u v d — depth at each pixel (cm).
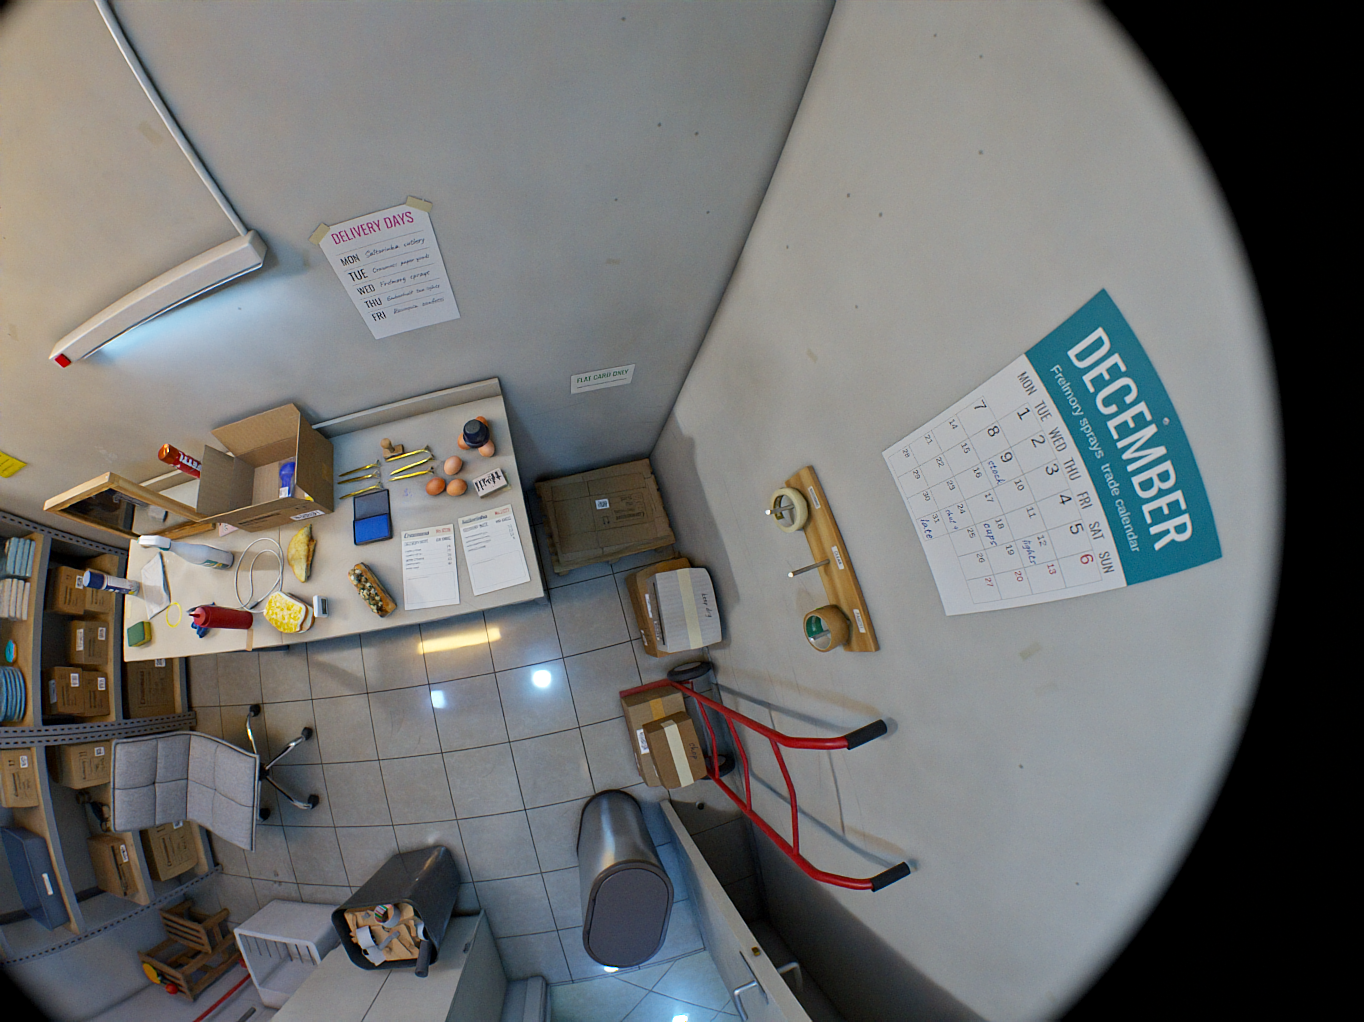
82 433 70.3
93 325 45.6
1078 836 16.0
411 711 160.9
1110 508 20.2
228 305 60.4
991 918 23.8
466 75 38.8
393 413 107.4
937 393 42.6
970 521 40.3
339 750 153.5
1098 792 15.7
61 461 74.6
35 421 58.1
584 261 76.2
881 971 44.2
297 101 34.9
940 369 41.1
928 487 47.2
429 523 99.5
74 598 108.3
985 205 26.5
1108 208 12.4
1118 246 13.1
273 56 28.2
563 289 82.5
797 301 67.2
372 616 91.2
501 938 120.5
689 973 109.0
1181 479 11.4
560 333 96.3
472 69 38.1
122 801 77.8
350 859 133.7
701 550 150.0
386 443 100.2
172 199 38.5
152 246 43.1
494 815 143.7
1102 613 20.9
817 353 66.1
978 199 27.0
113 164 28.8
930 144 29.4
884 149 36.3
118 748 84.0
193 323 60.3
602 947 79.6
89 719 106.1
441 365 96.9
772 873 111.9
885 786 58.2
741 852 132.0
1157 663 12.7
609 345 105.1
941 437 43.3
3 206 20.6
